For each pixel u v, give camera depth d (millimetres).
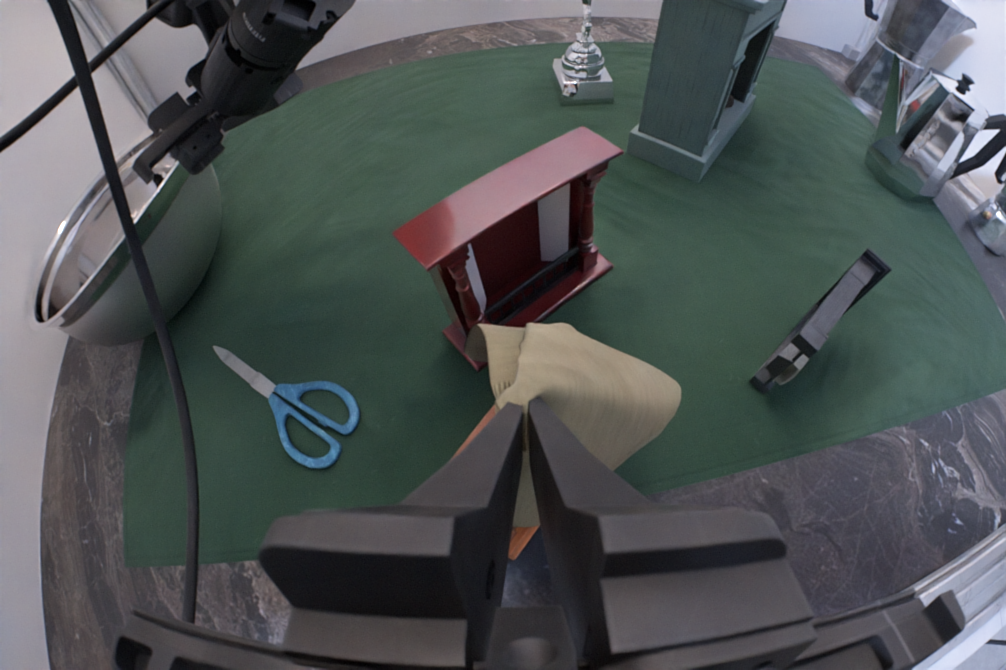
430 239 188
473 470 80
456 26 484
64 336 236
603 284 323
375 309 297
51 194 165
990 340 365
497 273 286
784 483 285
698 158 353
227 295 288
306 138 366
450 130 378
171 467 231
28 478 161
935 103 303
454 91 407
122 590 184
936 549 278
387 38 461
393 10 415
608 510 62
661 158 370
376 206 333
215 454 242
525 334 165
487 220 194
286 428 258
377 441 264
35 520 161
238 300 288
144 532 208
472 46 457
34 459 175
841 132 463
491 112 393
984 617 230
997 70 346
